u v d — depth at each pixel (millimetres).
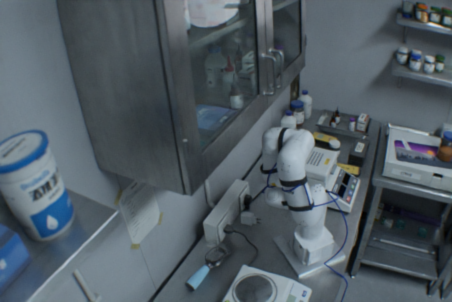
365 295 1867
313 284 1094
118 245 951
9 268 451
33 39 569
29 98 598
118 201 914
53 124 669
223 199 1352
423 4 1415
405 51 1607
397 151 1534
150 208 1060
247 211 1435
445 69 1594
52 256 506
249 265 1190
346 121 1995
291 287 1037
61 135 695
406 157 1486
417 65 1535
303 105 1947
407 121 1896
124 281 1006
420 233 1931
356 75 1923
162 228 1148
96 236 551
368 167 1604
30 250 517
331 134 1890
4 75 533
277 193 1132
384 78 1837
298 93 2193
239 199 1379
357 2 1674
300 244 1146
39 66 600
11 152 478
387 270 1991
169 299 1097
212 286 1133
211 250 1218
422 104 1786
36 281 461
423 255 1804
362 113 1912
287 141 972
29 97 597
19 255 470
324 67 2003
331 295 1046
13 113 571
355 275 1963
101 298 881
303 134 980
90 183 807
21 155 466
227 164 1517
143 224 1042
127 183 937
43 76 616
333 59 1944
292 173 916
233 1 747
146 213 1046
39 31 576
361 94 1971
